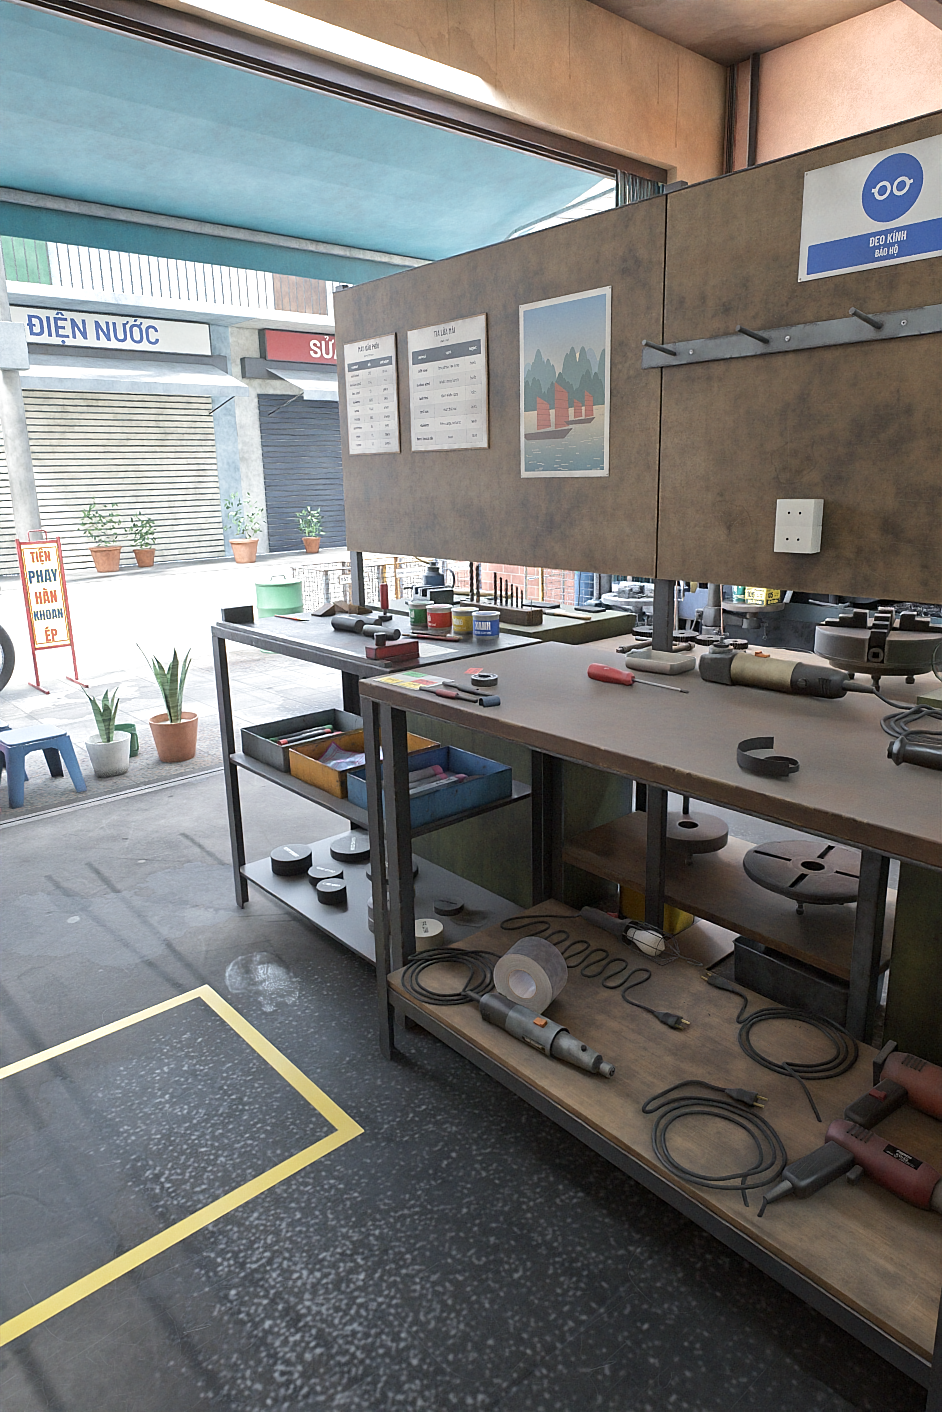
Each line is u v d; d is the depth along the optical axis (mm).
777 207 1528
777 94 4979
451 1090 1841
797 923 1932
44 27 3325
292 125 4168
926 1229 1256
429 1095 1827
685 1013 1765
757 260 1572
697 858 2263
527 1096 1596
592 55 4474
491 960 1972
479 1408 1215
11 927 2556
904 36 4455
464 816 2062
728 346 1636
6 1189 1609
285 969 2306
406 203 5060
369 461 2547
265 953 2385
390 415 2430
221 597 9519
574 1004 1803
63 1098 1843
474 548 2272
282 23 3415
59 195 4452
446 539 2349
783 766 1137
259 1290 1398
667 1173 1369
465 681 1726
